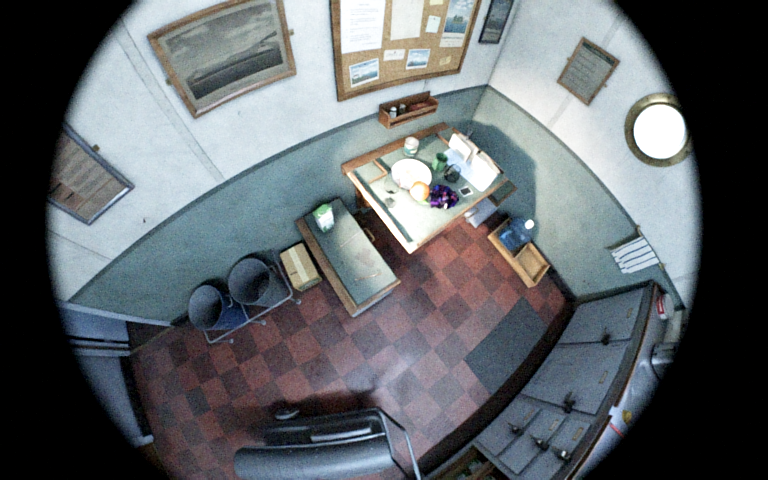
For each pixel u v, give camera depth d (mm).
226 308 1143
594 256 1198
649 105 495
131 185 493
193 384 1128
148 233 677
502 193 1529
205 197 792
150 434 787
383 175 1176
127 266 679
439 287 1641
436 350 1412
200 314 1156
